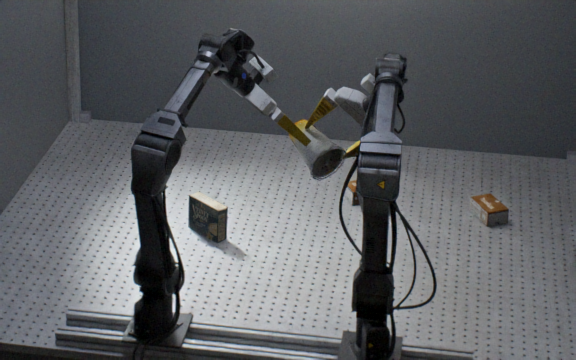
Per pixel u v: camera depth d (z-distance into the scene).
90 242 3.309
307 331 2.954
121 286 3.120
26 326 2.961
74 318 2.959
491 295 3.100
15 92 3.480
